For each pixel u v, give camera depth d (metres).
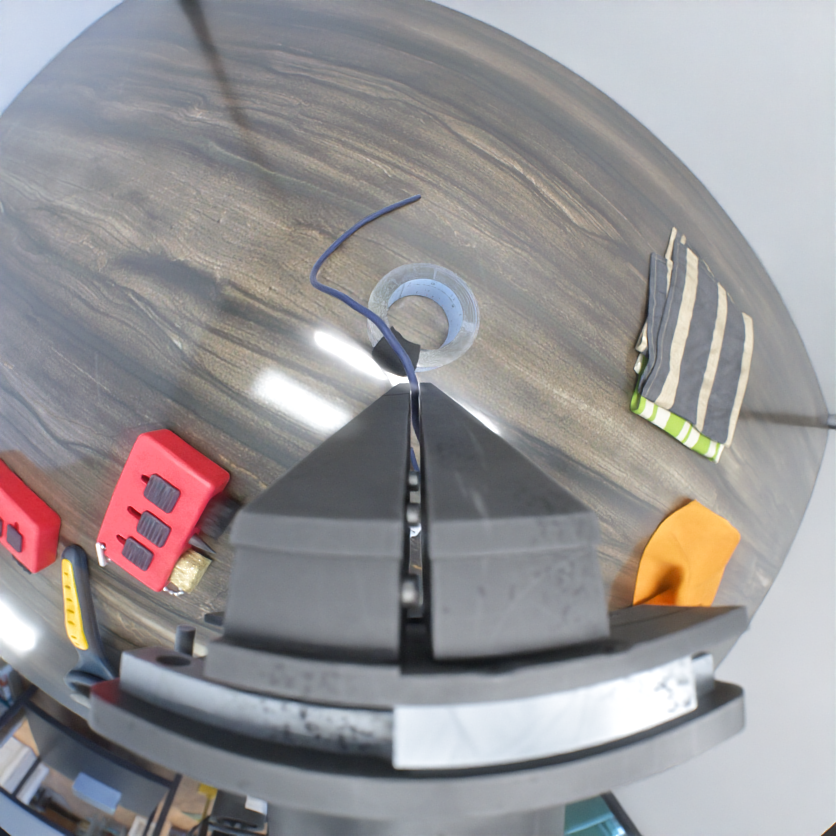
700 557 0.237
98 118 0.116
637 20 0.097
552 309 0.187
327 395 0.169
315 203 0.158
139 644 0.155
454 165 0.169
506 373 0.185
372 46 0.150
